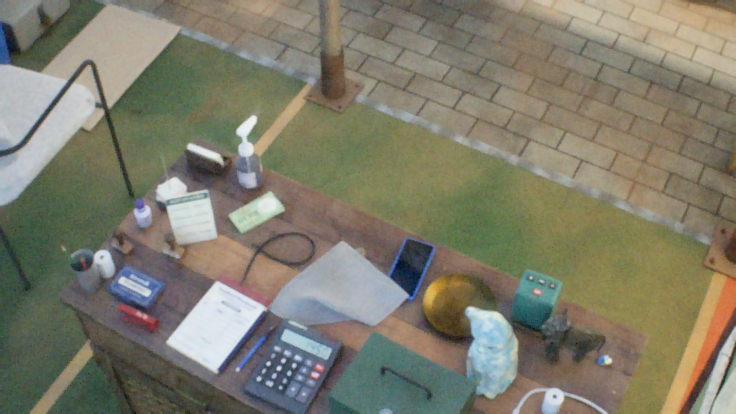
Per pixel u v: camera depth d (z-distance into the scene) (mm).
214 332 2111
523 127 3696
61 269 3288
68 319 3156
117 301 2177
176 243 2271
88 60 2953
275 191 2382
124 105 3797
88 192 3510
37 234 3386
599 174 3542
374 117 3737
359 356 1981
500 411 1994
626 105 3771
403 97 3804
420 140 3658
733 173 3541
